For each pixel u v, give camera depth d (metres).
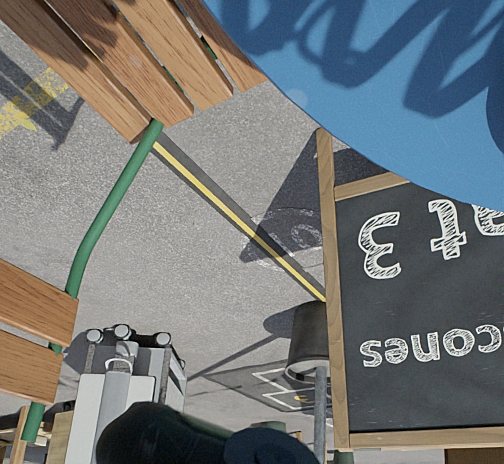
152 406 0.064
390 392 1.007
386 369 1.014
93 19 0.462
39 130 1.157
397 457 5.604
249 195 1.348
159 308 2.067
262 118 1.096
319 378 1.925
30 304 0.510
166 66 0.506
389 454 5.426
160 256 1.671
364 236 1.053
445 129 0.266
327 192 1.090
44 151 1.221
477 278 0.950
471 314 0.950
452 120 0.260
